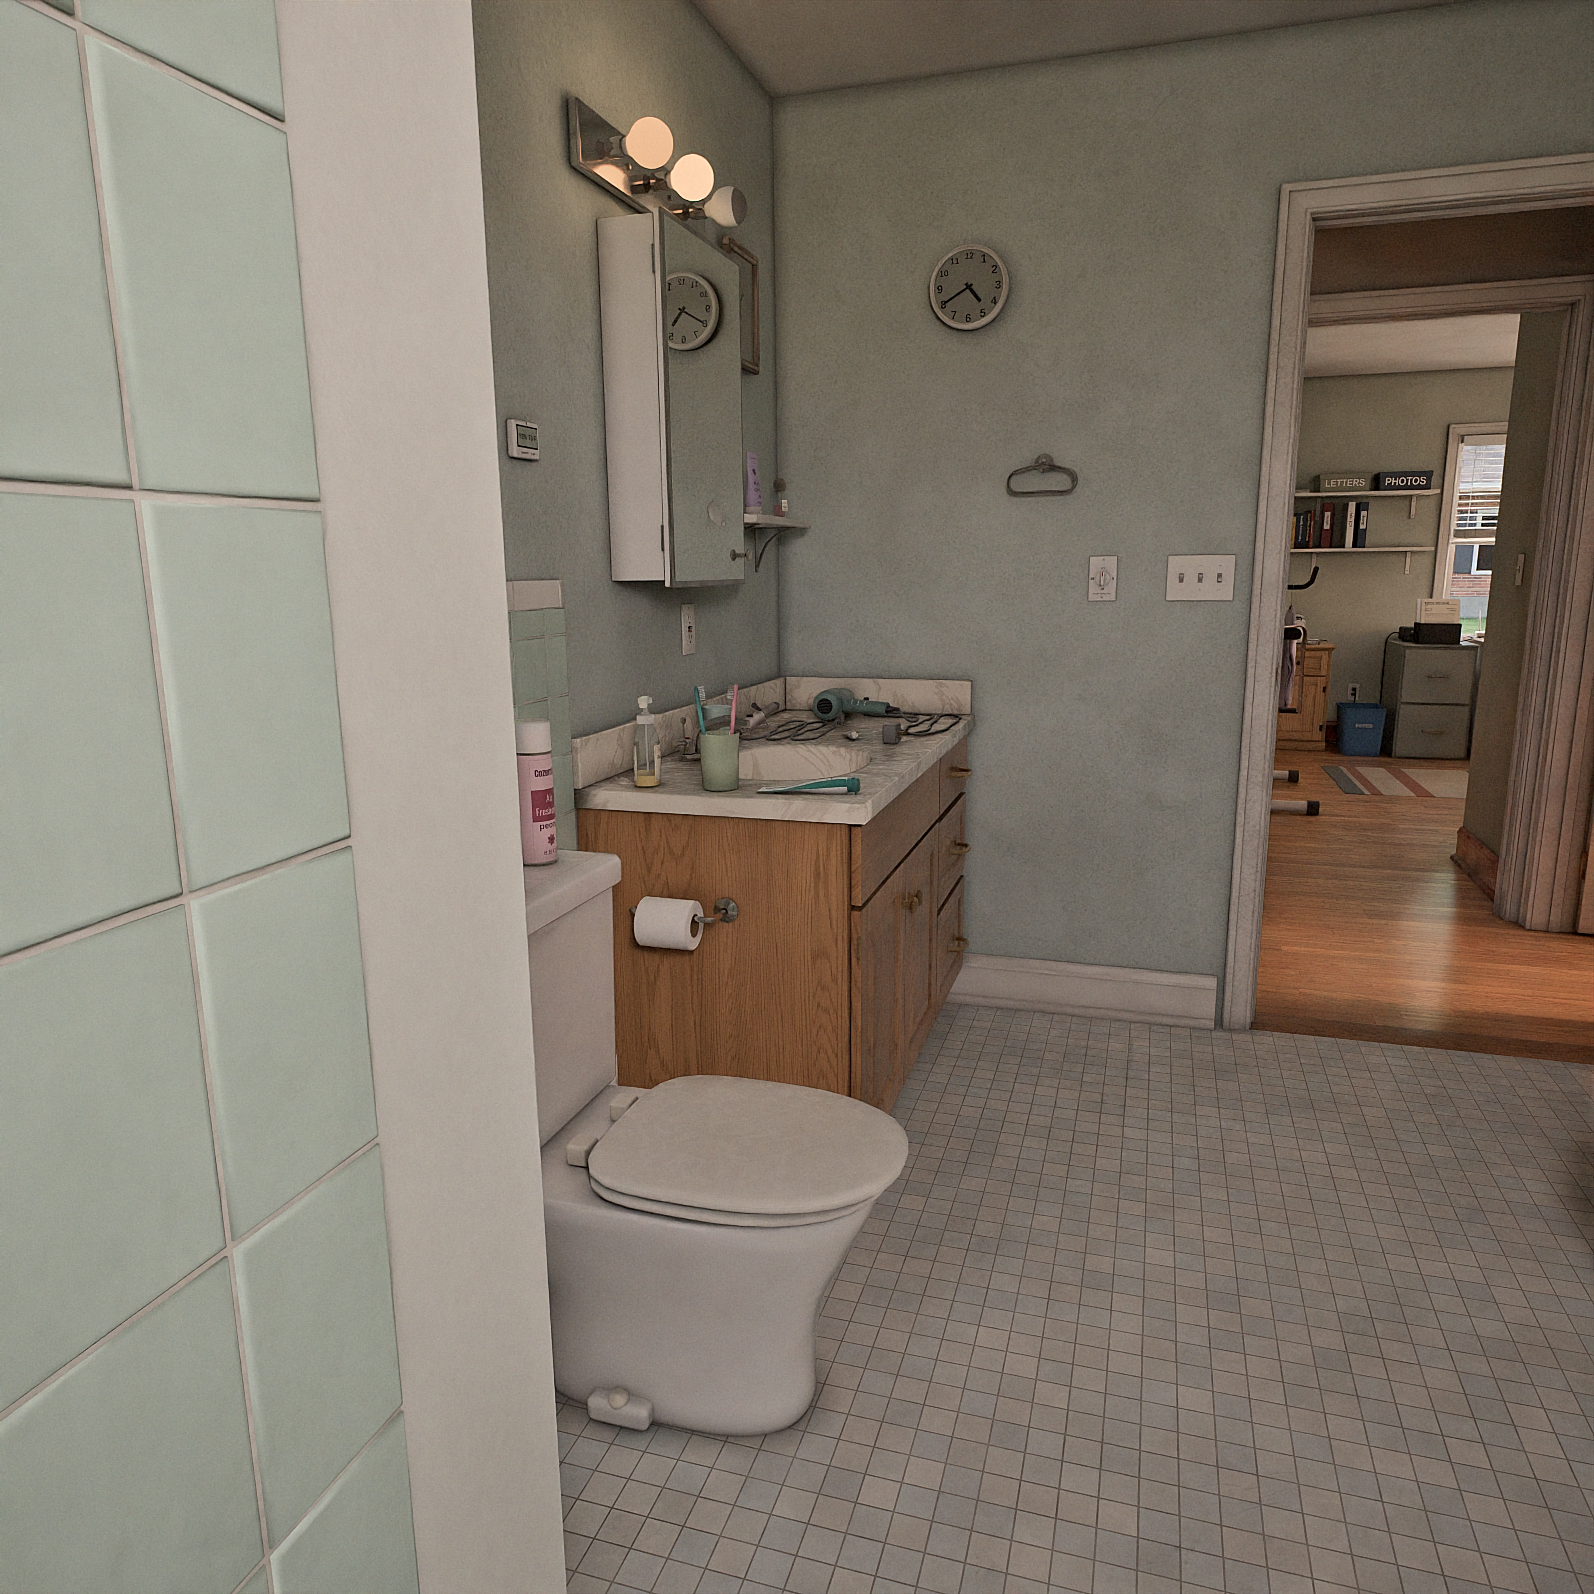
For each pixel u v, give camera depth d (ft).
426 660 1.407
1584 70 8.118
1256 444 9.218
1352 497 25.201
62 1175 0.934
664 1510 5.027
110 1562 0.998
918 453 10.034
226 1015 1.093
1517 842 12.901
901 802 7.649
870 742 8.741
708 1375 5.381
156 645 1.003
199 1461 1.090
